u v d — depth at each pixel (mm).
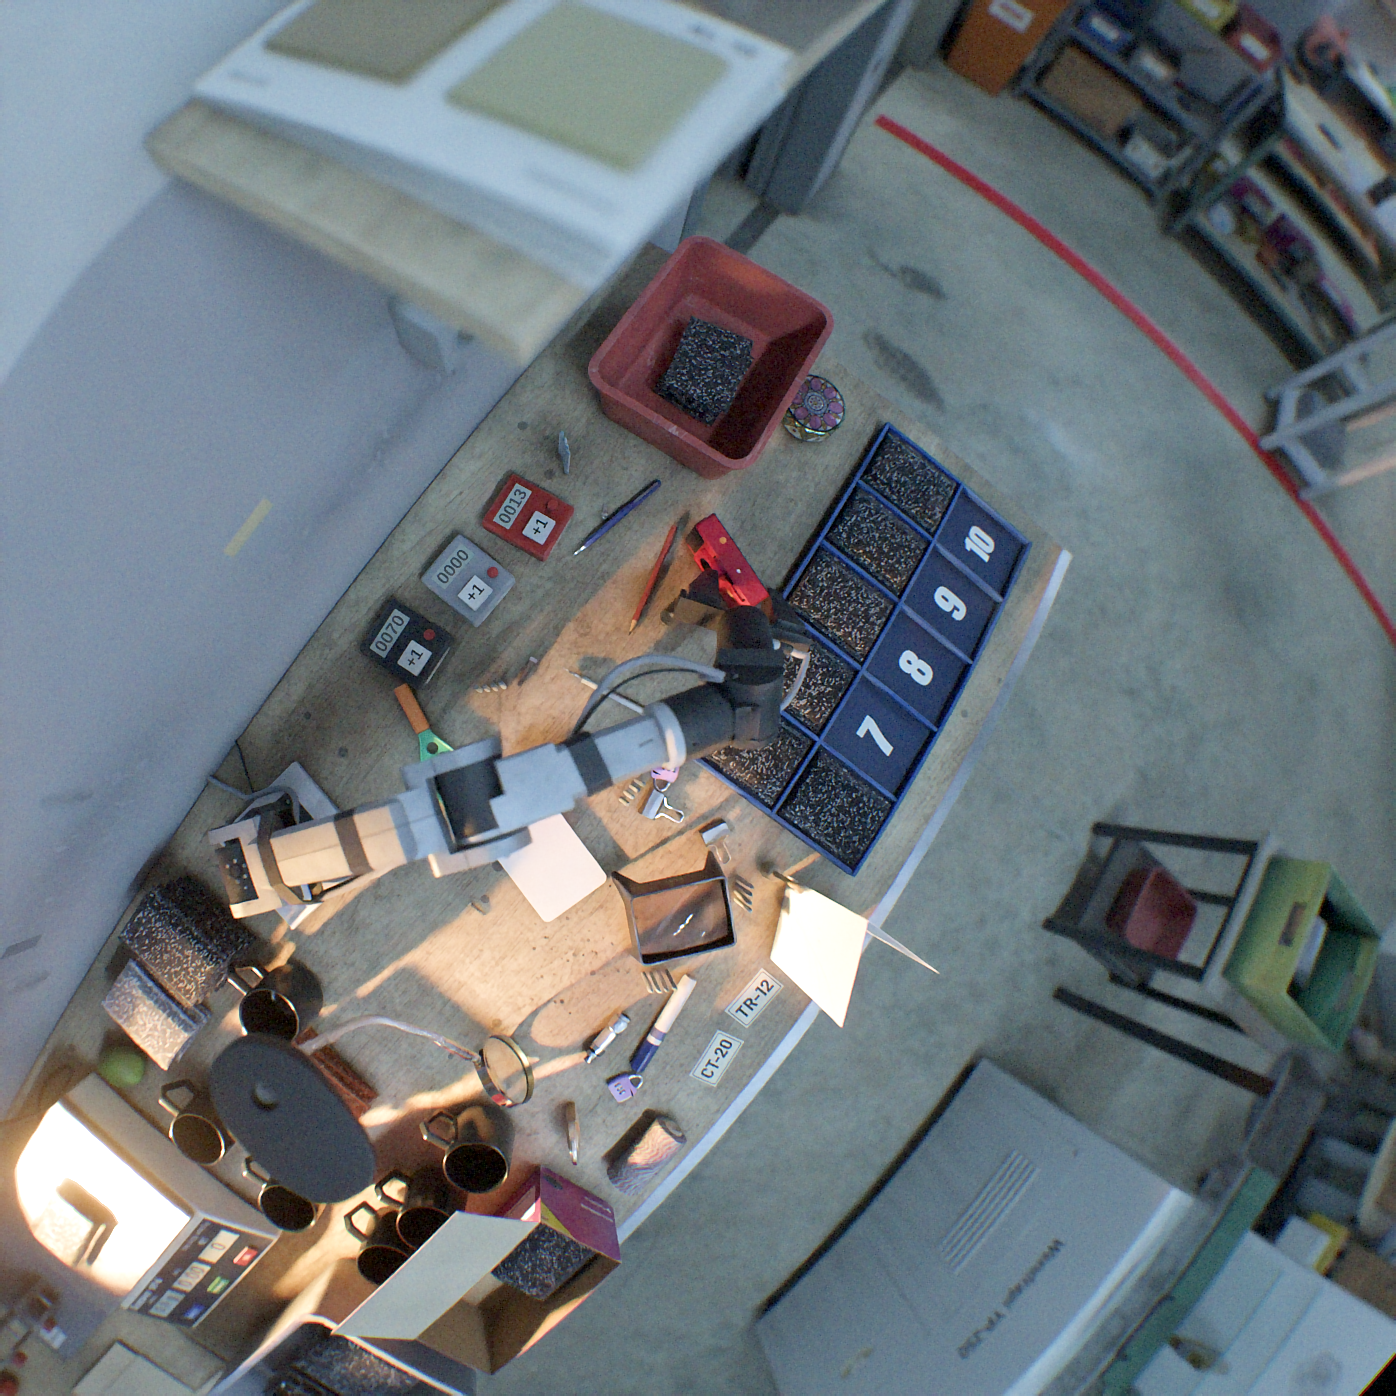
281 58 205
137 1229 565
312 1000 674
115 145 213
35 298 230
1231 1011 893
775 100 218
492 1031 714
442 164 193
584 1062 708
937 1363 809
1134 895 1330
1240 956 884
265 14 221
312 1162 337
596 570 794
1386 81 1238
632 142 188
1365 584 1676
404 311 480
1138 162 1833
